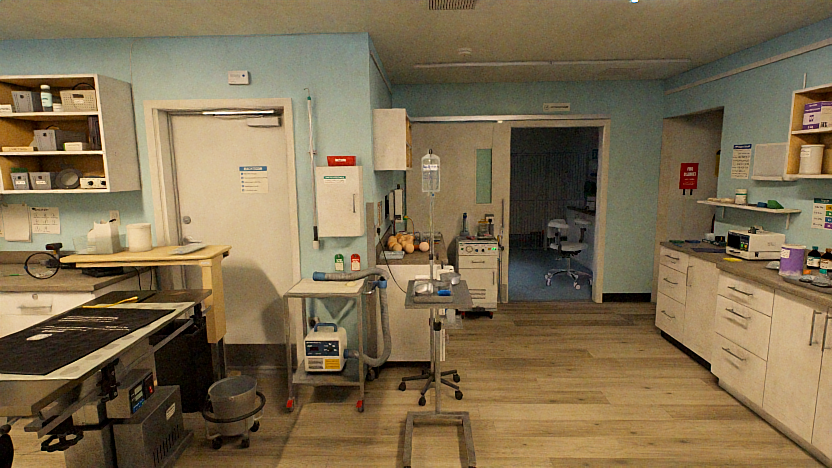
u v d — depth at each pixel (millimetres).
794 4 2600
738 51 3669
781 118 3231
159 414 2263
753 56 3503
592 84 4838
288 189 3185
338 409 2945
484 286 4553
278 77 3074
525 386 3220
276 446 2559
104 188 3036
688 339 3598
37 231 3276
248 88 3091
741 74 3639
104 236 2868
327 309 3308
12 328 2734
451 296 2163
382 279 3140
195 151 3309
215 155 3310
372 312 3300
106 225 2865
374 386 3249
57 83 2987
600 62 3889
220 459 2450
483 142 4903
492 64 3916
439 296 2165
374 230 3248
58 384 1535
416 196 5009
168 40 3058
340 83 3069
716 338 3122
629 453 2456
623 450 2483
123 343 1883
